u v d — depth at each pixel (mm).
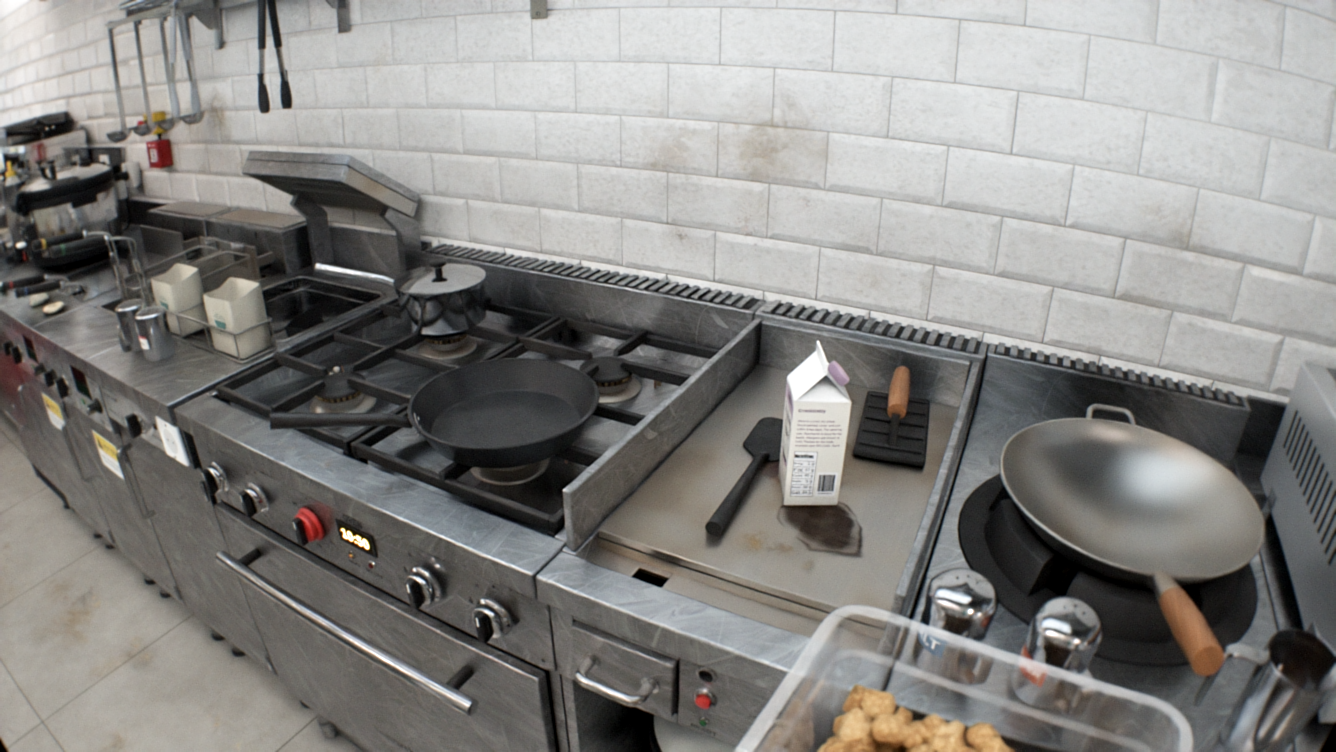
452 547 897
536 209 1562
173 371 1313
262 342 1387
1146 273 1051
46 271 1962
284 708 1644
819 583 822
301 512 1084
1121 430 951
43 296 1684
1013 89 1056
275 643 1376
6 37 2712
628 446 954
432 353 1467
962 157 1129
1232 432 1012
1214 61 889
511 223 1603
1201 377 1064
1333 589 611
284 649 1363
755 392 1245
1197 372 1062
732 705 803
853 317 1305
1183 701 625
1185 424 1048
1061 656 610
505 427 1092
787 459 935
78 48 2320
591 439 1190
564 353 1360
